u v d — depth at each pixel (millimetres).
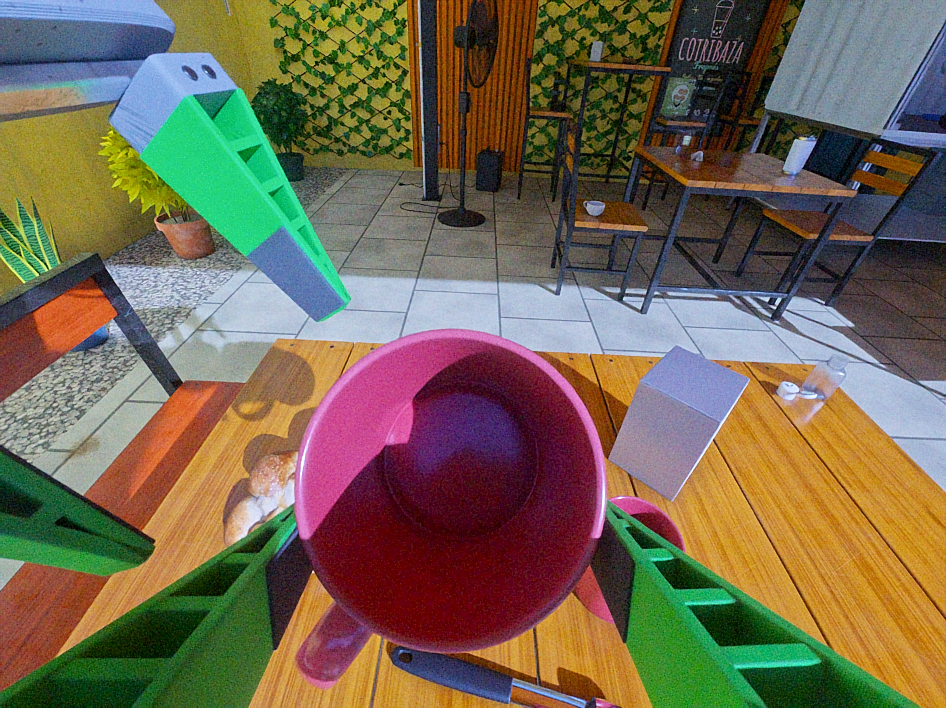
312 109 4137
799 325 2228
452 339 111
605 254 2885
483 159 3811
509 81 3934
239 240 141
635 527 103
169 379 974
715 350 2000
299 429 558
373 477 170
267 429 556
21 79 89
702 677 65
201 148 123
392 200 3646
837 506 497
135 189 2178
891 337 2173
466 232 3102
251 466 507
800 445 574
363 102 4073
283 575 93
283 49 3838
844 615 397
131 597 382
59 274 726
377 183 4058
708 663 63
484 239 3006
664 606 77
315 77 3975
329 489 119
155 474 796
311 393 615
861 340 2135
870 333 2196
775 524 474
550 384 113
